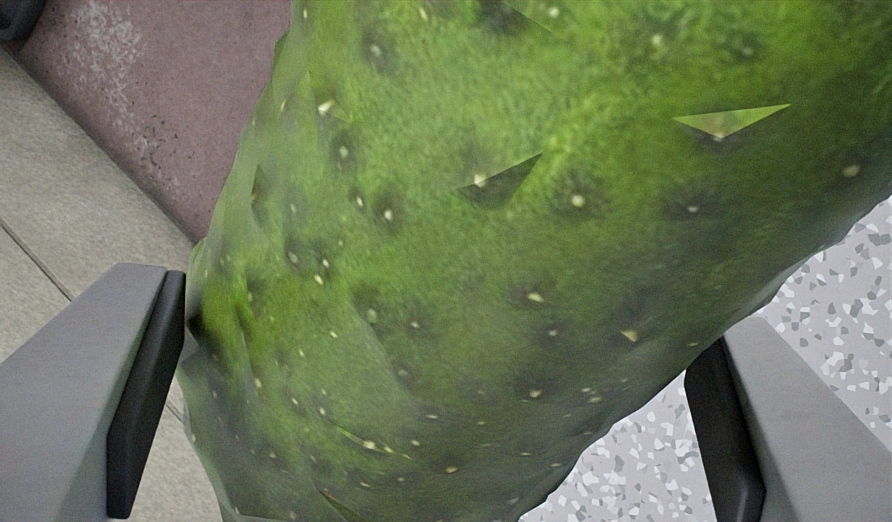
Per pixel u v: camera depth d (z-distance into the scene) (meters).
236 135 1.681
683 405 0.433
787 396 0.150
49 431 0.130
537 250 0.114
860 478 0.136
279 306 0.144
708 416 0.156
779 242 0.111
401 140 0.118
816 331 0.410
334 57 0.123
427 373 0.132
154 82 1.731
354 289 0.131
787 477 0.135
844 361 0.407
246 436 0.161
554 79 0.104
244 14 1.652
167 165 1.739
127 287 0.160
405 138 0.118
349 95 0.122
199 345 0.167
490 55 0.108
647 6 0.097
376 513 0.159
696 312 0.119
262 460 0.161
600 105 0.103
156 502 1.390
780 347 0.161
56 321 0.150
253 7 1.644
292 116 0.130
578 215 0.109
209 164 1.707
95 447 0.132
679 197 0.105
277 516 0.169
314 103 0.127
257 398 0.154
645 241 0.110
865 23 0.094
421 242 0.121
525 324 0.121
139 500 1.381
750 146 0.101
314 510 0.163
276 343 0.147
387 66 0.115
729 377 0.156
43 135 1.742
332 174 0.128
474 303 0.122
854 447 0.141
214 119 1.694
